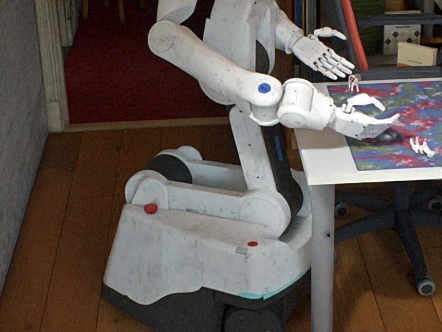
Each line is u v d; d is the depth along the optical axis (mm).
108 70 5214
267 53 2836
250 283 2772
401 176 2340
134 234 2985
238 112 2814
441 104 2696
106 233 3651
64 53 5478
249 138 2834
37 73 4262
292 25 2860
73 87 5010
